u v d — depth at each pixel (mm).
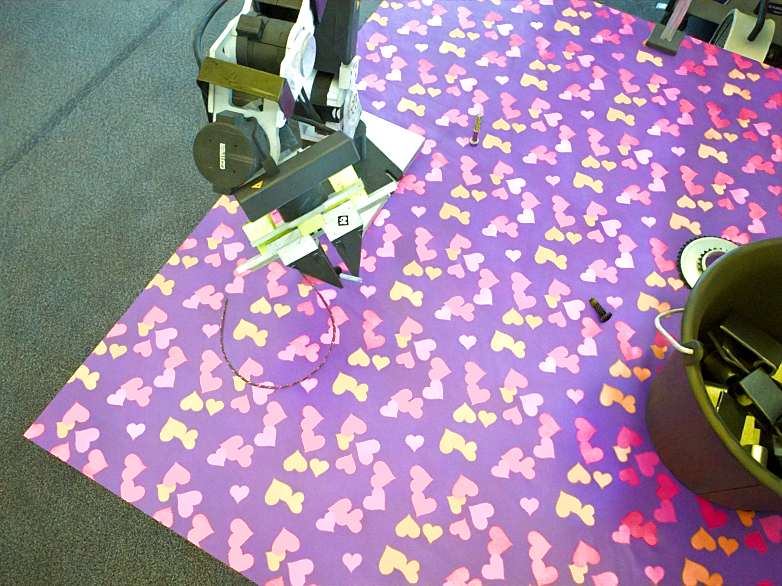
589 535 780
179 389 853
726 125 1100
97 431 823
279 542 767
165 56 2303
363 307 917
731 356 760
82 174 2048
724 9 2192
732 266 698
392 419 841
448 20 1205
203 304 913
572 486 807
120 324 894
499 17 1213
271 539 768
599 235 987
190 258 947
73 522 1558
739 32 1911
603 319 904
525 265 958
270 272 940
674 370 740
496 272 951
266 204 587
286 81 582
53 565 1512
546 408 854
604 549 773
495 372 876
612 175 1042
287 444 822
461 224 989
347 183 694
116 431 824
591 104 1114
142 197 2012
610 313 902
